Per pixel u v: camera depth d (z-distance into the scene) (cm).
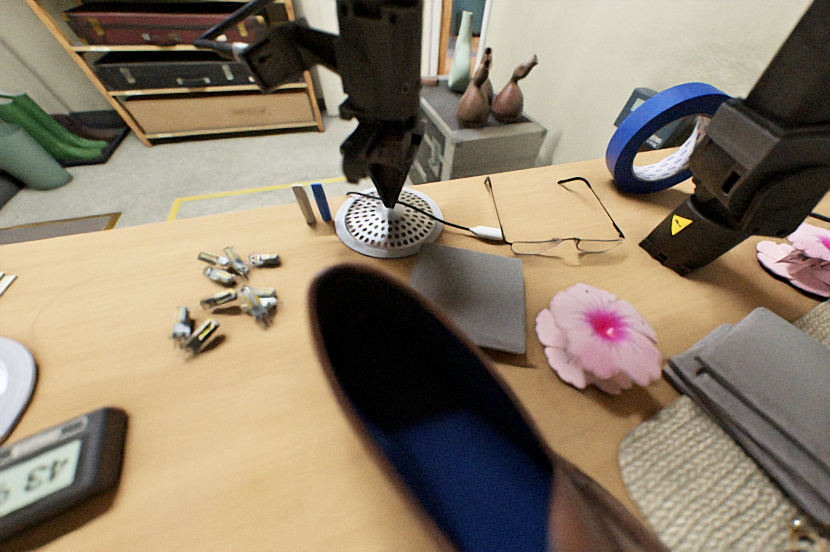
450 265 23.2
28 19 161.5
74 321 19.8
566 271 25.8
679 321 22.9
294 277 23.4
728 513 14.7
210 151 193.5
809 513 14.0
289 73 17.5
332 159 196.4
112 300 21.0
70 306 20.5
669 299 24.4
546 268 25.9
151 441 15.5
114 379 17.5
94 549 12.8
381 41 14.8
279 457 15.4
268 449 15.6
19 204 147.8
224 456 15.3
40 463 13.3
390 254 25.4
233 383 17.7
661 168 34.0
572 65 102.7
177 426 16.1
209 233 26.2
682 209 24.6
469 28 108.7
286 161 191.1
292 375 18.3
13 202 148.5
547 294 23.9
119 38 149.2
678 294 24.8
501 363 19.7
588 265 26.4
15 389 16.3
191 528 13.4
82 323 19.7
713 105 26.4
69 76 184.2
